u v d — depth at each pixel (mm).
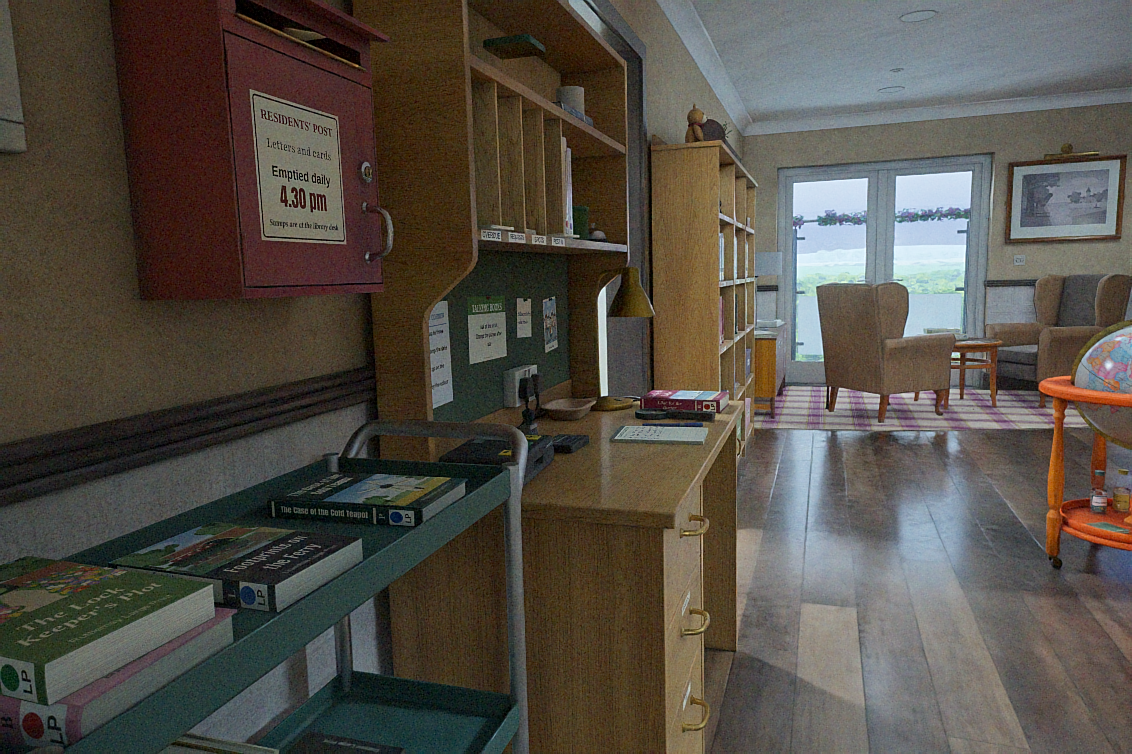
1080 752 1827
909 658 2271
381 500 950
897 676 2174
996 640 2369
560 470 1508
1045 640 2363
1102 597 2655
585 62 2154
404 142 1295
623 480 1423
